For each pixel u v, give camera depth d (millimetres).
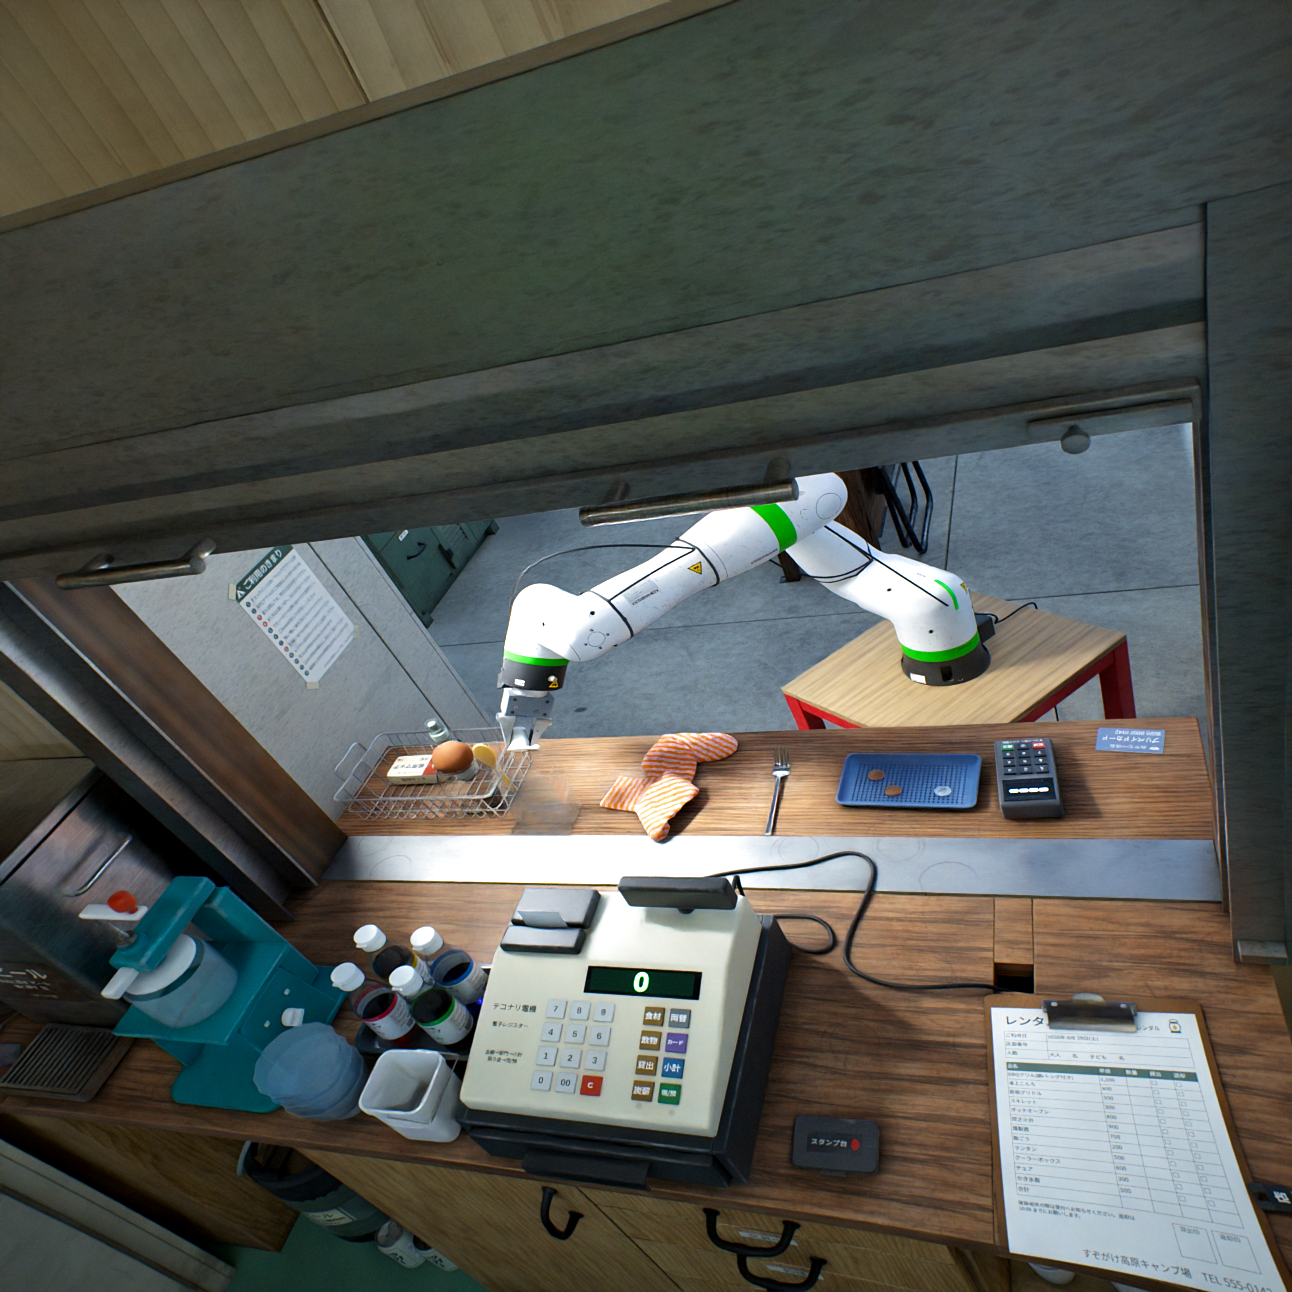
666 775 1797
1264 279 706
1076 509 3642
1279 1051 1182
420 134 681
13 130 948
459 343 789
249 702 1998
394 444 997
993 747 1673
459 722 2612
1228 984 1255
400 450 1004
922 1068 1278
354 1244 2218
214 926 1557
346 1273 2176
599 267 719
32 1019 1768
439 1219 1677
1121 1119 1165
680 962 1296
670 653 3646
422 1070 1421
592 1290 1774
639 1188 1208
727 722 3243
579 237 707
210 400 888
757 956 1366
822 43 593
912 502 3932
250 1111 1522
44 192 985
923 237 655
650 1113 1201
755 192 659
